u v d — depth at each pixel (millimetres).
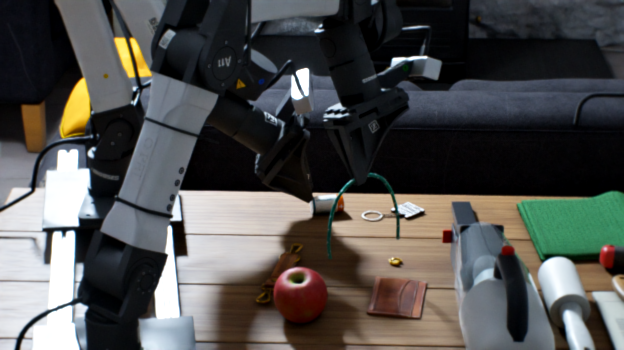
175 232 2097
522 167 2321
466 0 4525
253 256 2030
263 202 2190
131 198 1645
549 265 1909
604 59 4900
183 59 1634
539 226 2087
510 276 1666
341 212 2160
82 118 2749
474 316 1711
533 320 1673
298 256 2018
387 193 2346
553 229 2078
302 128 2071
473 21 5117
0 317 1873
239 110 2057
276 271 1980
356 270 1993
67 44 4437
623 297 1892
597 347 1811
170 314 1823
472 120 2313
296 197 2125
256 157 2122
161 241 1659
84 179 2176
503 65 4844
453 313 1886
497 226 1937
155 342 1747
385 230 2106
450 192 2342
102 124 2045
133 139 2057
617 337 1820
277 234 2093
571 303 1831
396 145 2312
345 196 2211
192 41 1631
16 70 4133
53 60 4236
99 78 2025
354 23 1805
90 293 1668
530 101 2355
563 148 2307
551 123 2309
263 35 5117
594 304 1910
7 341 1819
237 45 1644
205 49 1614
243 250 2046
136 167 1648
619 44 5146
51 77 4227
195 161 2334
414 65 1887
